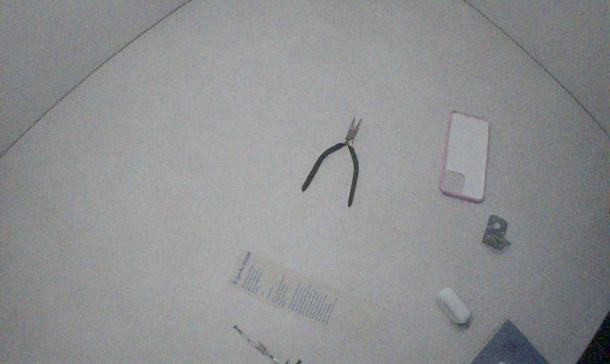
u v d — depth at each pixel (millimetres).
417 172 673
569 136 702
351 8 783
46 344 567
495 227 644
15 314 580
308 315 598
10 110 625
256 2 785
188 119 699
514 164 681
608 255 627
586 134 705
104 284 605
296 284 613
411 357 579
